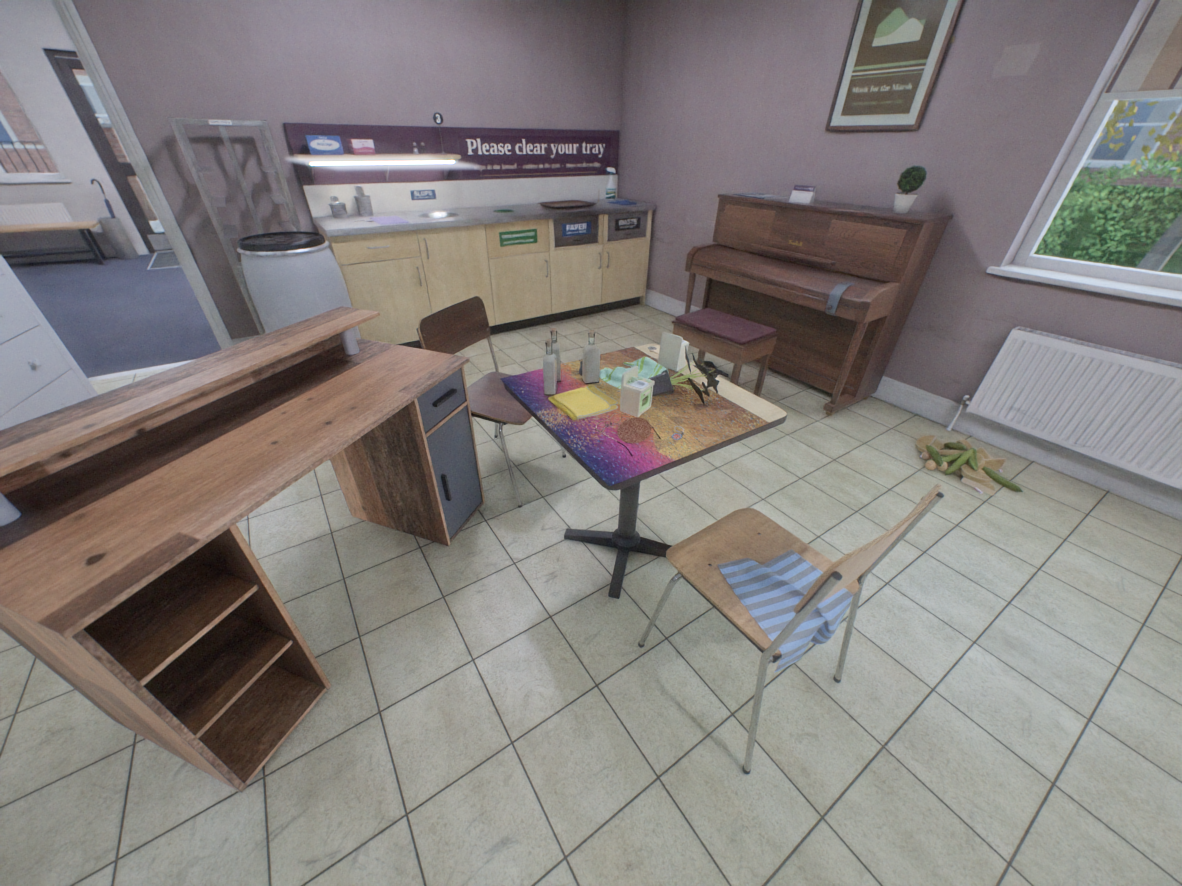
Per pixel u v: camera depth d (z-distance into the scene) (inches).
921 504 37.34
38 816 46.34
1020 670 59.74
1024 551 76.89
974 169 92.89
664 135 154.79
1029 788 49.02
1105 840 45.61
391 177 136.69
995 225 92.80
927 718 54.63
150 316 168.14
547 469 94.18
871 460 98.01
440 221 128.25
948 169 96.20
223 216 121.80
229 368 52.68
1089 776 50.06
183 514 39.90
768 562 51.34
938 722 54.28
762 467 95.52
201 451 47.71
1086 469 92.18
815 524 81.59
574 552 75.48
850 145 109.75
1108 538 79.67
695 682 57.76
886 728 53.63
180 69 106.20
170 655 39.21
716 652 61.14
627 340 154.29
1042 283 89.75
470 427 75.01
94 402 45.79
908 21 94.13
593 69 155.42
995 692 57.32
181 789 48.13
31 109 209.12
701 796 47.88
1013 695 57.06
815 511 84.43
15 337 70.02
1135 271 83.44
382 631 63.23
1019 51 83.35
